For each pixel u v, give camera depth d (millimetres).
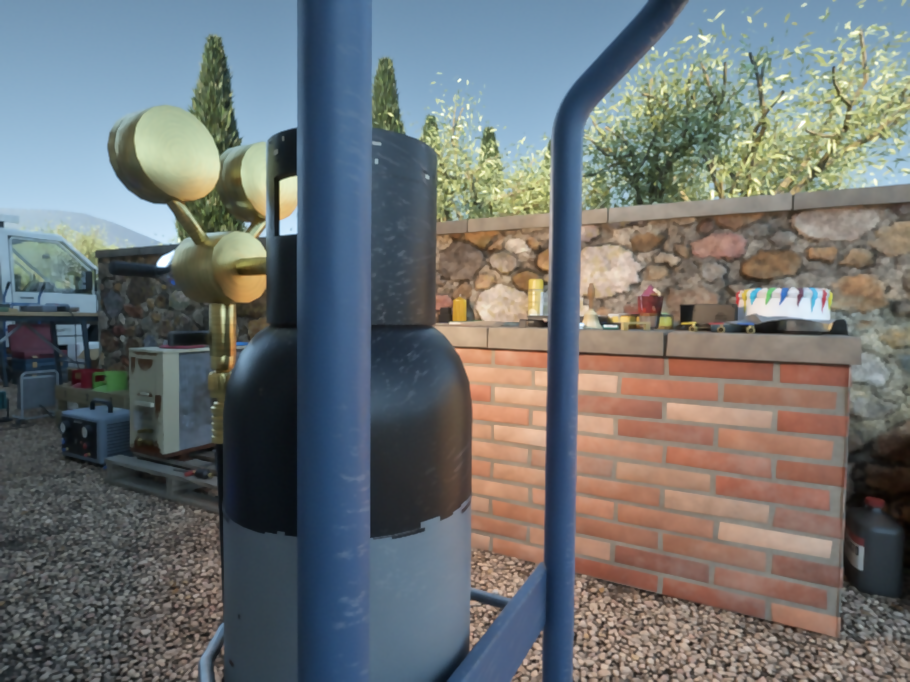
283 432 238
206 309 3435
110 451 2804
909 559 1764
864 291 1806
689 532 1541
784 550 1433
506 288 2432
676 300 2084
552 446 363
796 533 1419
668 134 5969
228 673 268
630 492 1618
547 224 2302
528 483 1777
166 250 3569
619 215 2158
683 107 5959
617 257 2181
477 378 1857
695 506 1532
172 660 1261
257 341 268
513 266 2397
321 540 147
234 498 257
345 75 143
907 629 1424
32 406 4039
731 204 1964
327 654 148
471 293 2524
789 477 1421
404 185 266
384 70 11603
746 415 1466
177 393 2497
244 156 358
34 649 1300
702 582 1532
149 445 2493
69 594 1547
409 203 268
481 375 1849
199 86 14238
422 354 263
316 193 144
